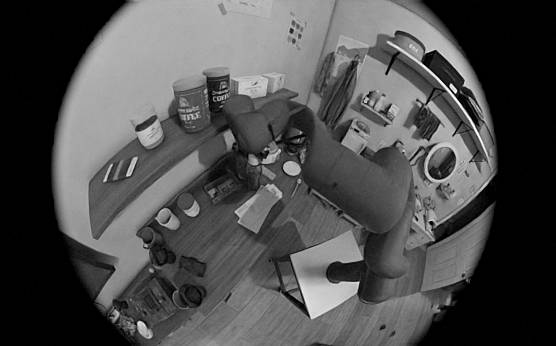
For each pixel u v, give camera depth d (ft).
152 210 1.448
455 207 1.955
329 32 2.482
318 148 0.563
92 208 0.331
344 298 1.376
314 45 2.564
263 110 0.810
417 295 2.157
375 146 3.986
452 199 2.074
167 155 0.811
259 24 1.166
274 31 1.441
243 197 2.169
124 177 0.588
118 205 0.473
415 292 2.352
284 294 2.599
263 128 0.785
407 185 0.405
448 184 2.036
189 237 1.576
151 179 0.703
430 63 0.888
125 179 0.595
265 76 1.644
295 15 1.384
